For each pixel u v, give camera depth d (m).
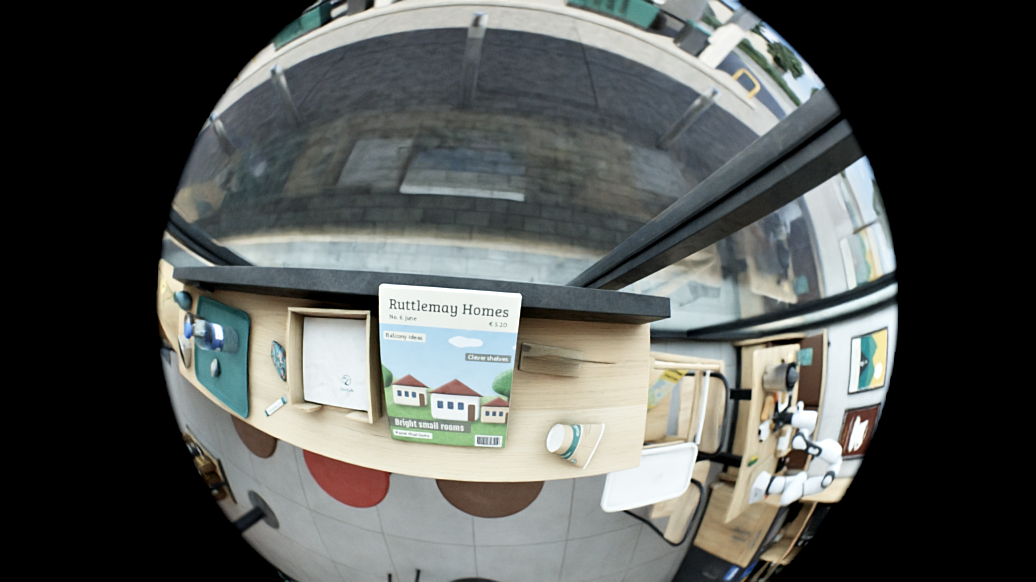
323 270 0.404
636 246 0.470
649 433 1.099
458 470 0.488
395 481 1.326
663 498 0.834
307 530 1.007
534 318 0.572
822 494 0.517
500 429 0.489
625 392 0.582
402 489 1.324
